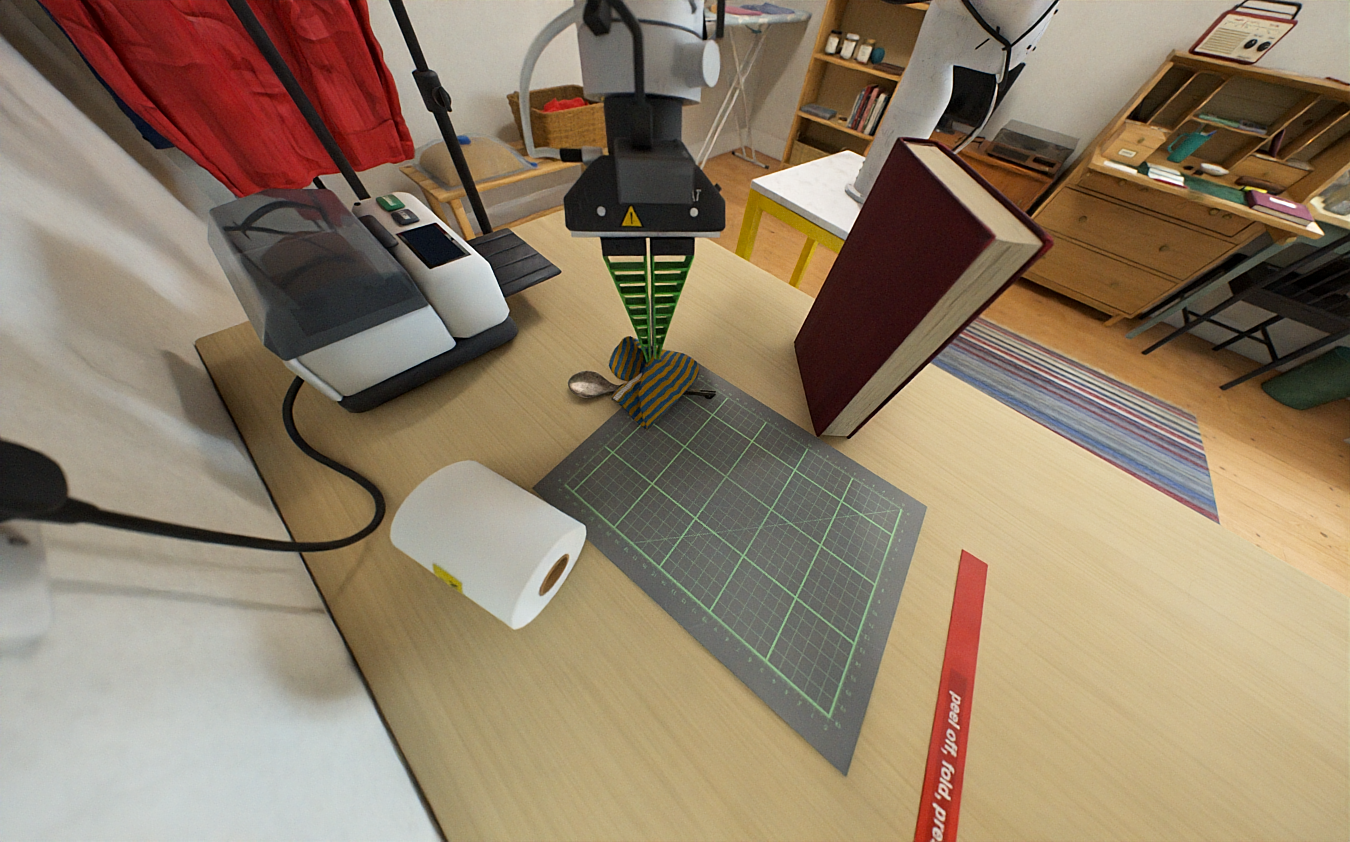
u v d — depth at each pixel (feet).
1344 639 0.949
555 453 1.039
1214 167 5.338
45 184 1.110
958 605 0.899
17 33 2.195
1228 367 6.459
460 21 4.667
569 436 1.077
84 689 0.381
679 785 0.663
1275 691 0.858
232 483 0.820
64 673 0.377
